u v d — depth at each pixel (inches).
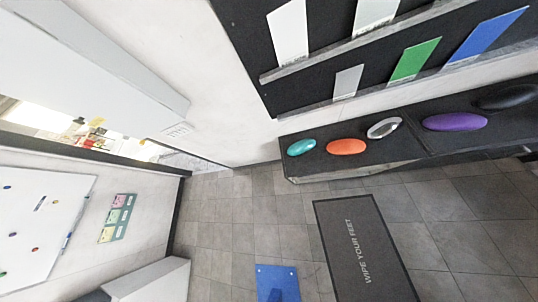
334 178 47.60
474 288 27.09
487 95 20.83
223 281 51.67
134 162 56.72
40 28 8.18
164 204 71.56
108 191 51.10
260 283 45.70
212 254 58.44
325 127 32.00
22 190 33.54
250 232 55.31
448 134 21.29
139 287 41.76
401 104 25.84
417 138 23.06
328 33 12.87
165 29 12.03
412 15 10.93
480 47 13.96
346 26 12.32
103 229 47.07
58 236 37.38
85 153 42.96
